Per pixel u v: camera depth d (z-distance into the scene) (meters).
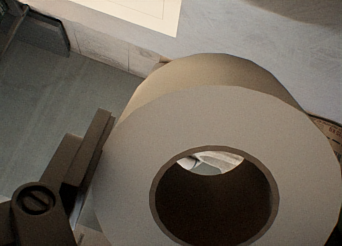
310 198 0.111
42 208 0.090
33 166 2.537
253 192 0.136
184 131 0.105
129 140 0.108
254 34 0.182
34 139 2.584
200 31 0.197
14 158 2.537
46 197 0.092
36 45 2.642
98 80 2.742
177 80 0.112
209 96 0.101
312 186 0.109
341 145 1.967
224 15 0.176
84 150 0.106
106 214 0.119
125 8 0.202
